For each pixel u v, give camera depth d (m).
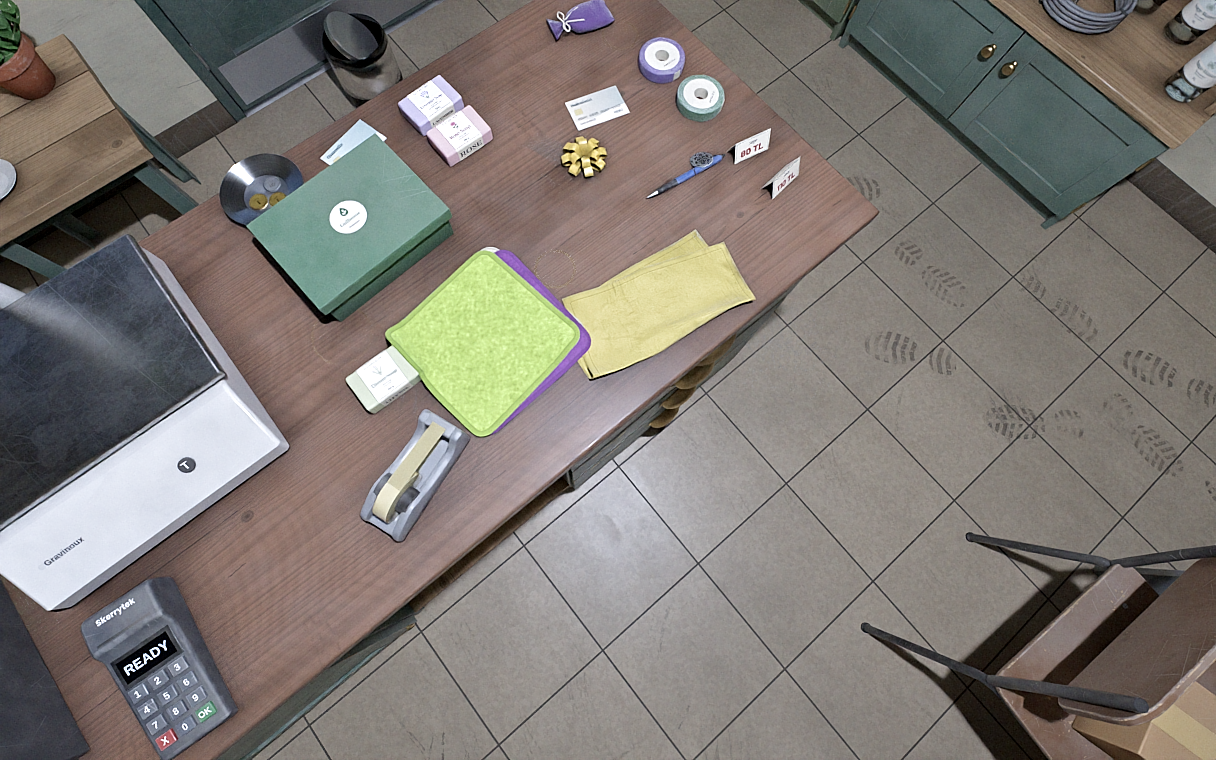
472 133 0.871
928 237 1.883
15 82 1.280
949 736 1.490
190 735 0.654
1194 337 1.809
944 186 1.937
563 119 0.914
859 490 1.656
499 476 0.761
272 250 0.767
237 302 0.818
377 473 0.758
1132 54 1.516
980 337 1.792
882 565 1.601
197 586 0.716
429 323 0.809
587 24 0.944
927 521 1.636
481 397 0.781
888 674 1.527
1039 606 1.581
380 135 0.897
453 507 0.748
